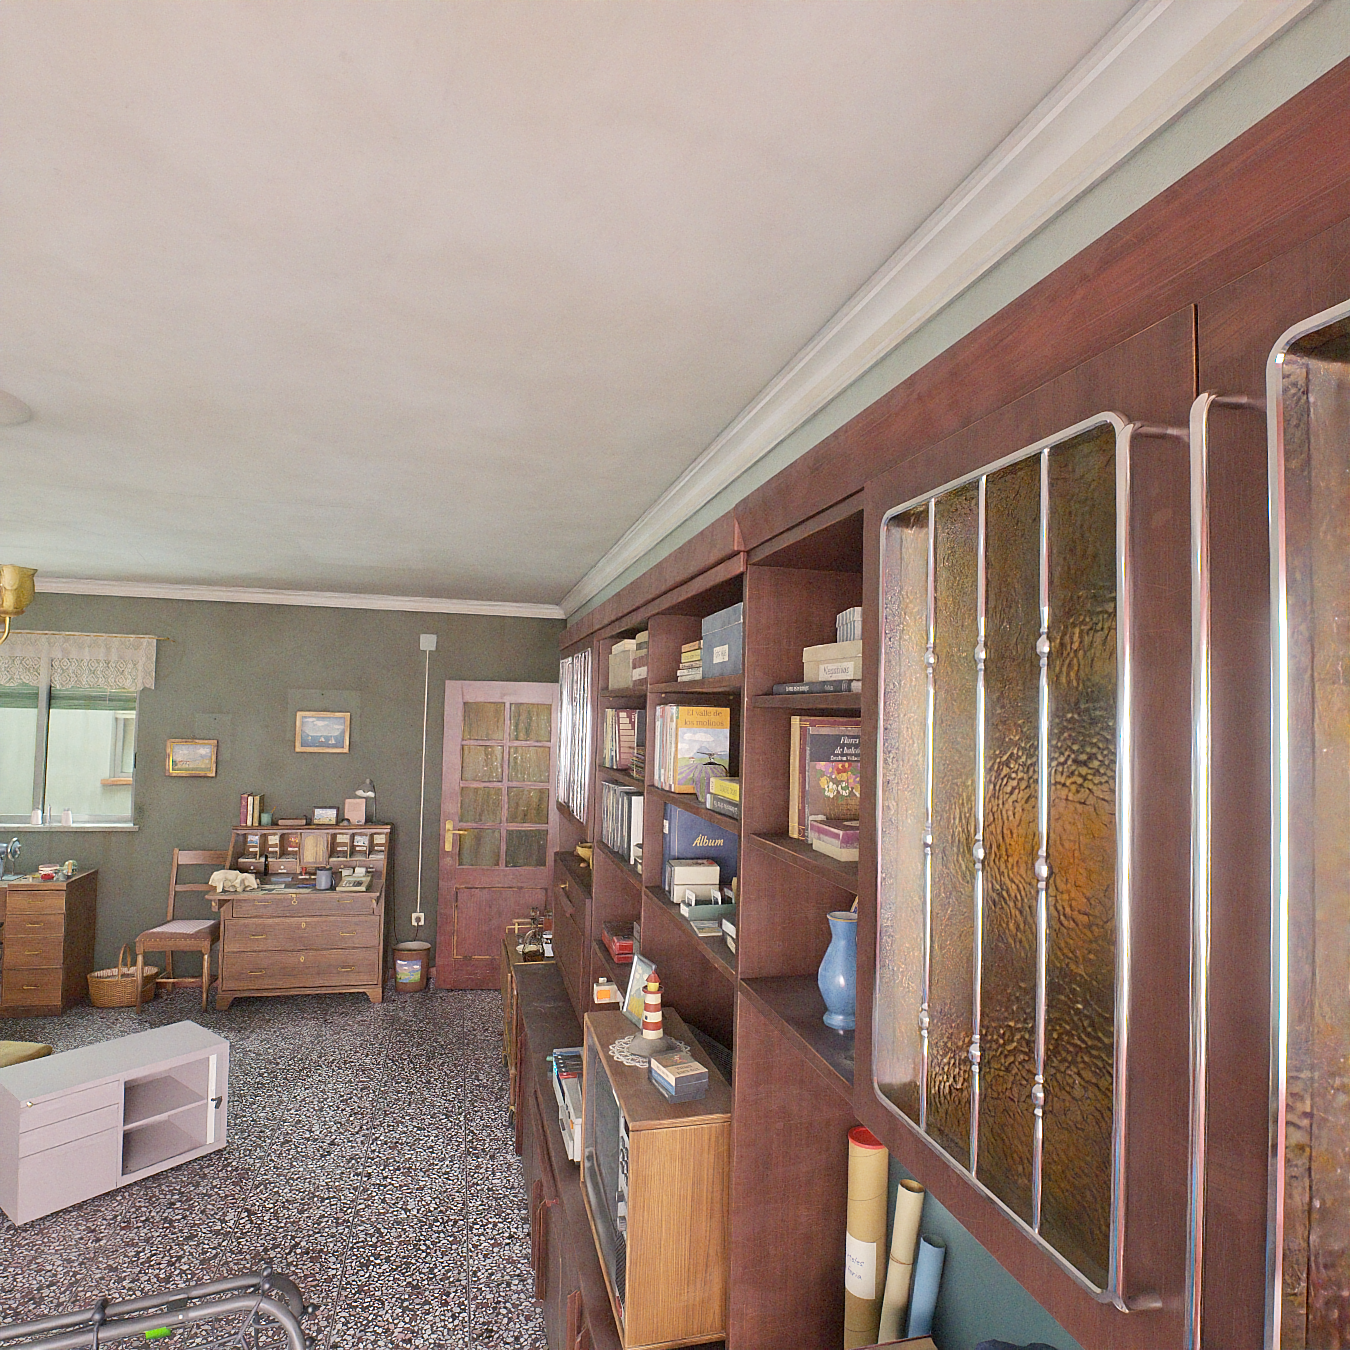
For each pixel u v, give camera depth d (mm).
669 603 1843
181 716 5359
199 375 1893
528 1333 2419
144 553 4221
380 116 1042
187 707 5370
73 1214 2892
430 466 2584
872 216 1231
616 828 2577
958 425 785
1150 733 540
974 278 1240
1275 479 452
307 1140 3474
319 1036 4586
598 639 2779
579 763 3046
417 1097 3902
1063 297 627
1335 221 440
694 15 878
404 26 899
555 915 3594
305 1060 4267
